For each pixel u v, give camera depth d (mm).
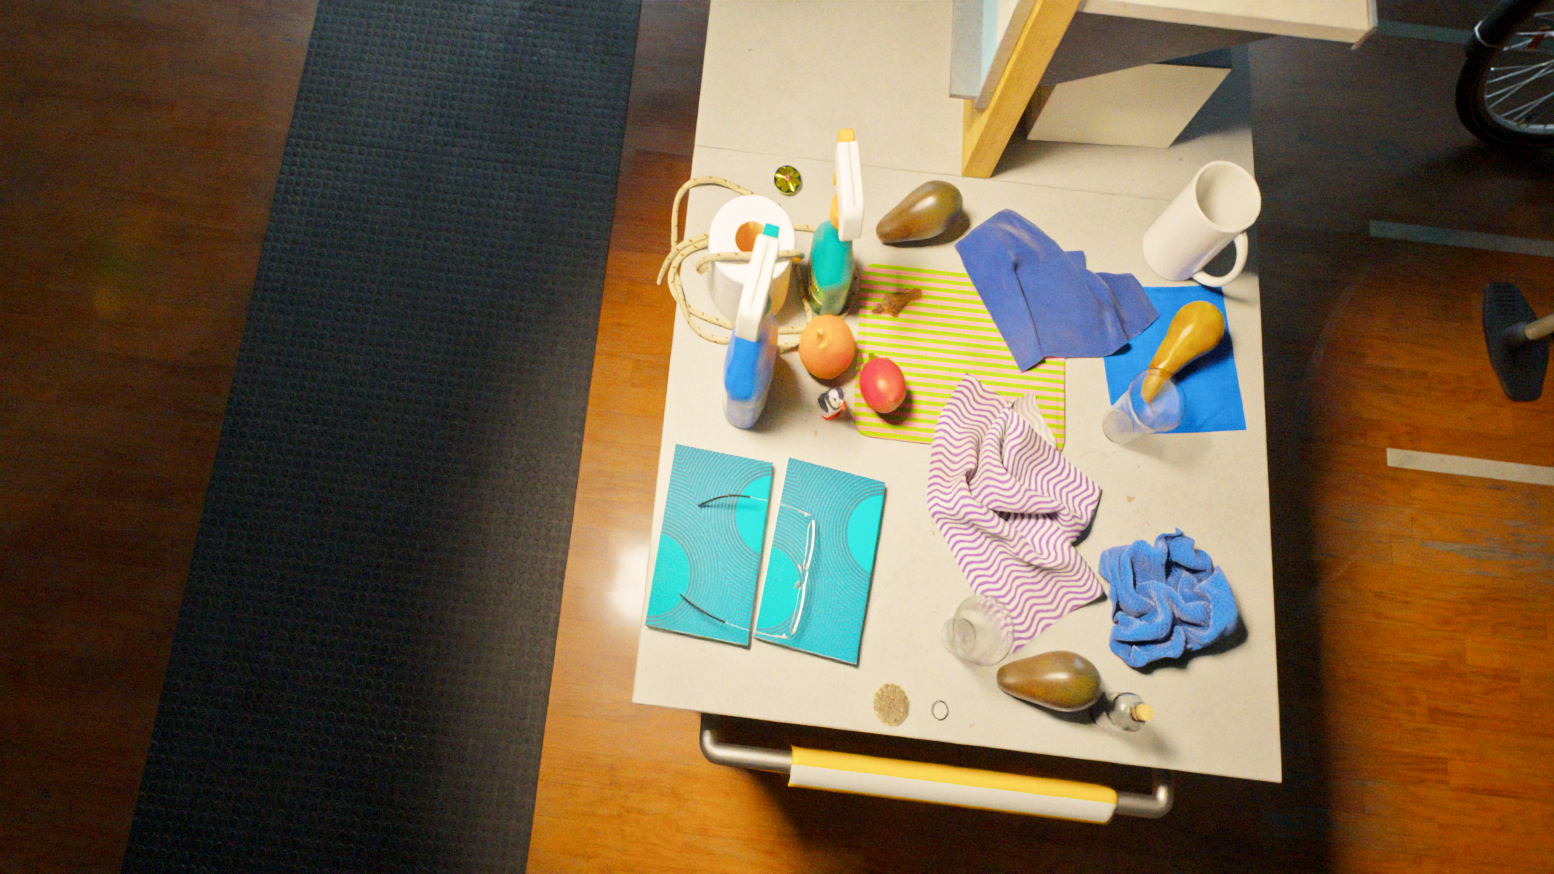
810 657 968
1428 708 1837
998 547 986
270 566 1853
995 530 959
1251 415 1040
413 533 1874
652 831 1755
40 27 2132
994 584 988
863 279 1064
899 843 1759
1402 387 1993
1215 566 999
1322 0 824
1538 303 2045
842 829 1763
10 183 2040
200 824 1739
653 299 2006
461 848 1739
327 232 2024
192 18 2145
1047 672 913
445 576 1856
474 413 1935
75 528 1867
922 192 1025
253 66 2119
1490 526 1925
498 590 1851
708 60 1132
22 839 1731
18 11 2141
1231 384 1047
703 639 971
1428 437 1968
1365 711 1833
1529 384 1985
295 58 2126
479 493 1896
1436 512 1930
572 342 1976
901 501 1009
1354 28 819
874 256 1076
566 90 2117
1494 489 1944
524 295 1998
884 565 992
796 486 995
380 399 1938
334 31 2141
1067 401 1039
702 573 971
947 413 1027
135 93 2097
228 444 1910
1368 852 1772
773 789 1777
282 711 1789
